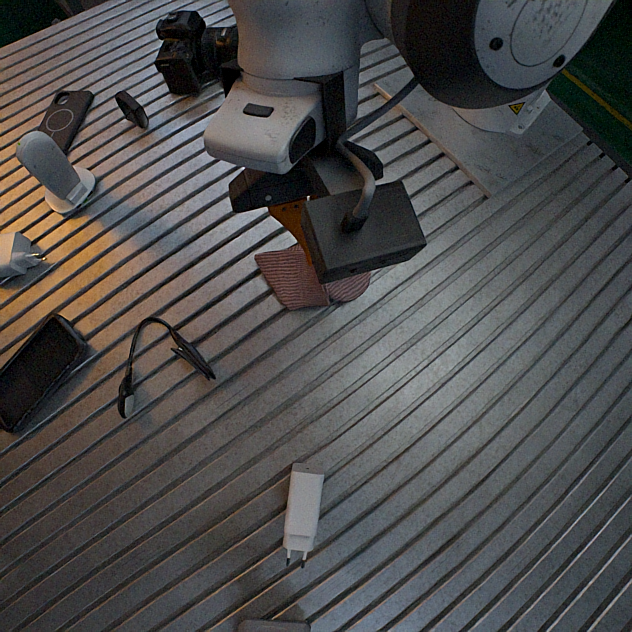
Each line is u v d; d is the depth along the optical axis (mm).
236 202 300
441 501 416
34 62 607
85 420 434
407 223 204
